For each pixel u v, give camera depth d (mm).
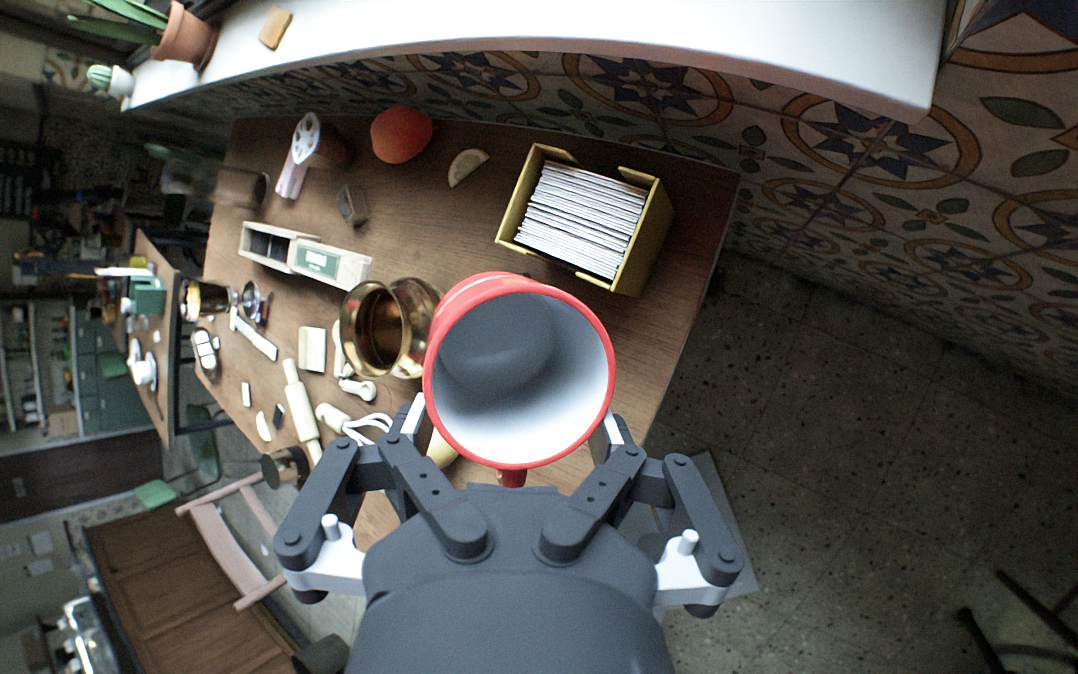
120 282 1501
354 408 595
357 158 561
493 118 556
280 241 636
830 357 876
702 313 1030
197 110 957
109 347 2501
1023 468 614
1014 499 624
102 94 871
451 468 512
